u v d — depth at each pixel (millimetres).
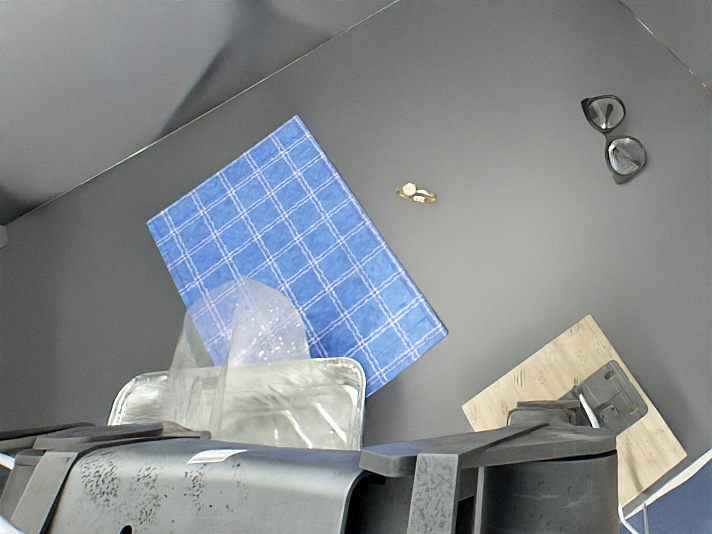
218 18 720
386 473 160
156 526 203
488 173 720
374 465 166
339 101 802
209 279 703
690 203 668
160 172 789
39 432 298
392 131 768
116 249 744
